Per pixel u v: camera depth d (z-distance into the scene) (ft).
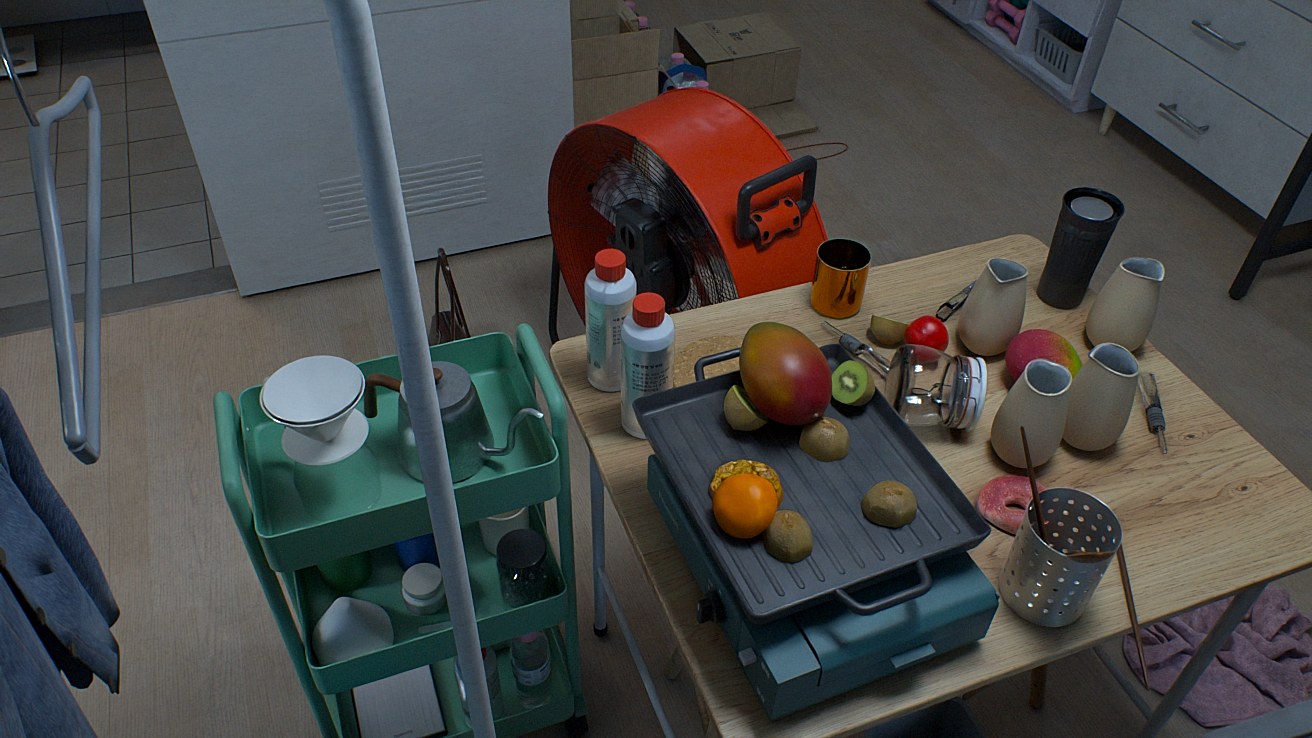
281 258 8.692
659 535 4.168
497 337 4.932
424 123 8.351
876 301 5.270
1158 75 9.997
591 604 6.701
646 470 4.416
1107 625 3.910
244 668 6.322
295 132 8.014
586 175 7.534
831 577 3.555
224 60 7.471
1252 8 8.897
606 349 4.564
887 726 5.283
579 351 4.950
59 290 1.849
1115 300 4.794
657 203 6.675
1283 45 8.707
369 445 4.689
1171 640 6.387
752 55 10.813
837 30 12.776
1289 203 8.406
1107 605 3.974
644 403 4.085
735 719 3.601
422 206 8.838
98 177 2.412
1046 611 3.933
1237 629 6.543
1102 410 4.321
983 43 12.592
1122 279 4.746
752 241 6.087
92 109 2.615
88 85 2.558
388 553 5.430
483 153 8.725
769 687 3.470
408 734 5.654
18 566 3.126
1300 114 8.706
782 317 5.163
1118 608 3.966
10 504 3.122
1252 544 4.202
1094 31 10.736
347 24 2.051
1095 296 5.335
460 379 4.422
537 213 9.326
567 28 8.257
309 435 4.046
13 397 7.938
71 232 9.459
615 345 4.550
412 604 5.099
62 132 10.683
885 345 5.028
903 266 5.485
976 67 12.148
